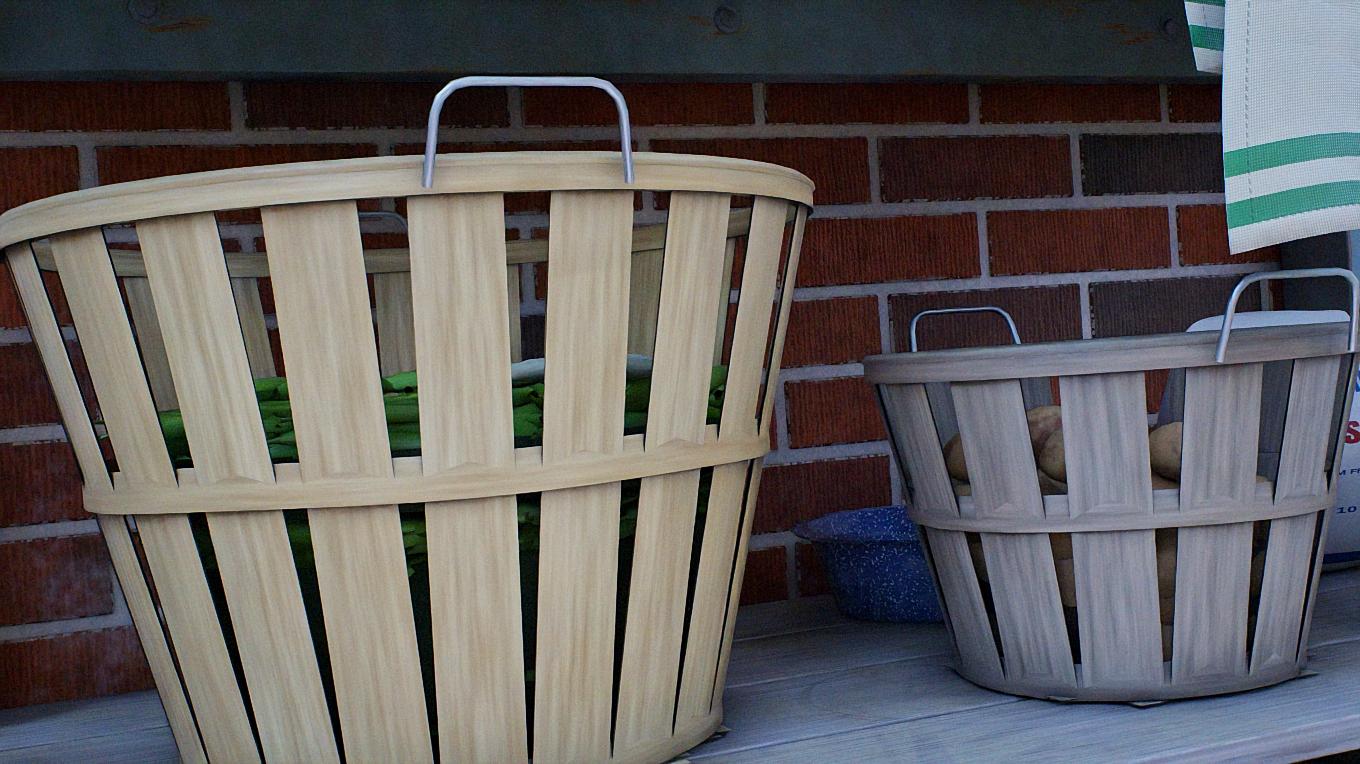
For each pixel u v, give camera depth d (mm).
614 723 760
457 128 1179
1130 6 1370
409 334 1048
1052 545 831
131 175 1086
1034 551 823
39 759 881
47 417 1063
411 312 1052
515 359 1047
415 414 685
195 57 1065
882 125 1321
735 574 802
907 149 1326
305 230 633
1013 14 1323
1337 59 659
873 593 1114
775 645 1066
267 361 1000
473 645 687
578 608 703
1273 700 811
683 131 1251
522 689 699
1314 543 901
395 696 689
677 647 752
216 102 1109
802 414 1286
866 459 1308
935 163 1337
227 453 668
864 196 1310
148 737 918
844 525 1247
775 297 1280
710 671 791
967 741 773
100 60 1042
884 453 1316
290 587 679
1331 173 654
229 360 654
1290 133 649
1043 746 753
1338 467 865
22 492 1056
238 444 665
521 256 1060
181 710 747
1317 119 654
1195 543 798
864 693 898
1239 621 814
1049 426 983
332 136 1143
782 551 1277
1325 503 833
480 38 1143
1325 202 651
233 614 693
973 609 871
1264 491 801
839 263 1300
